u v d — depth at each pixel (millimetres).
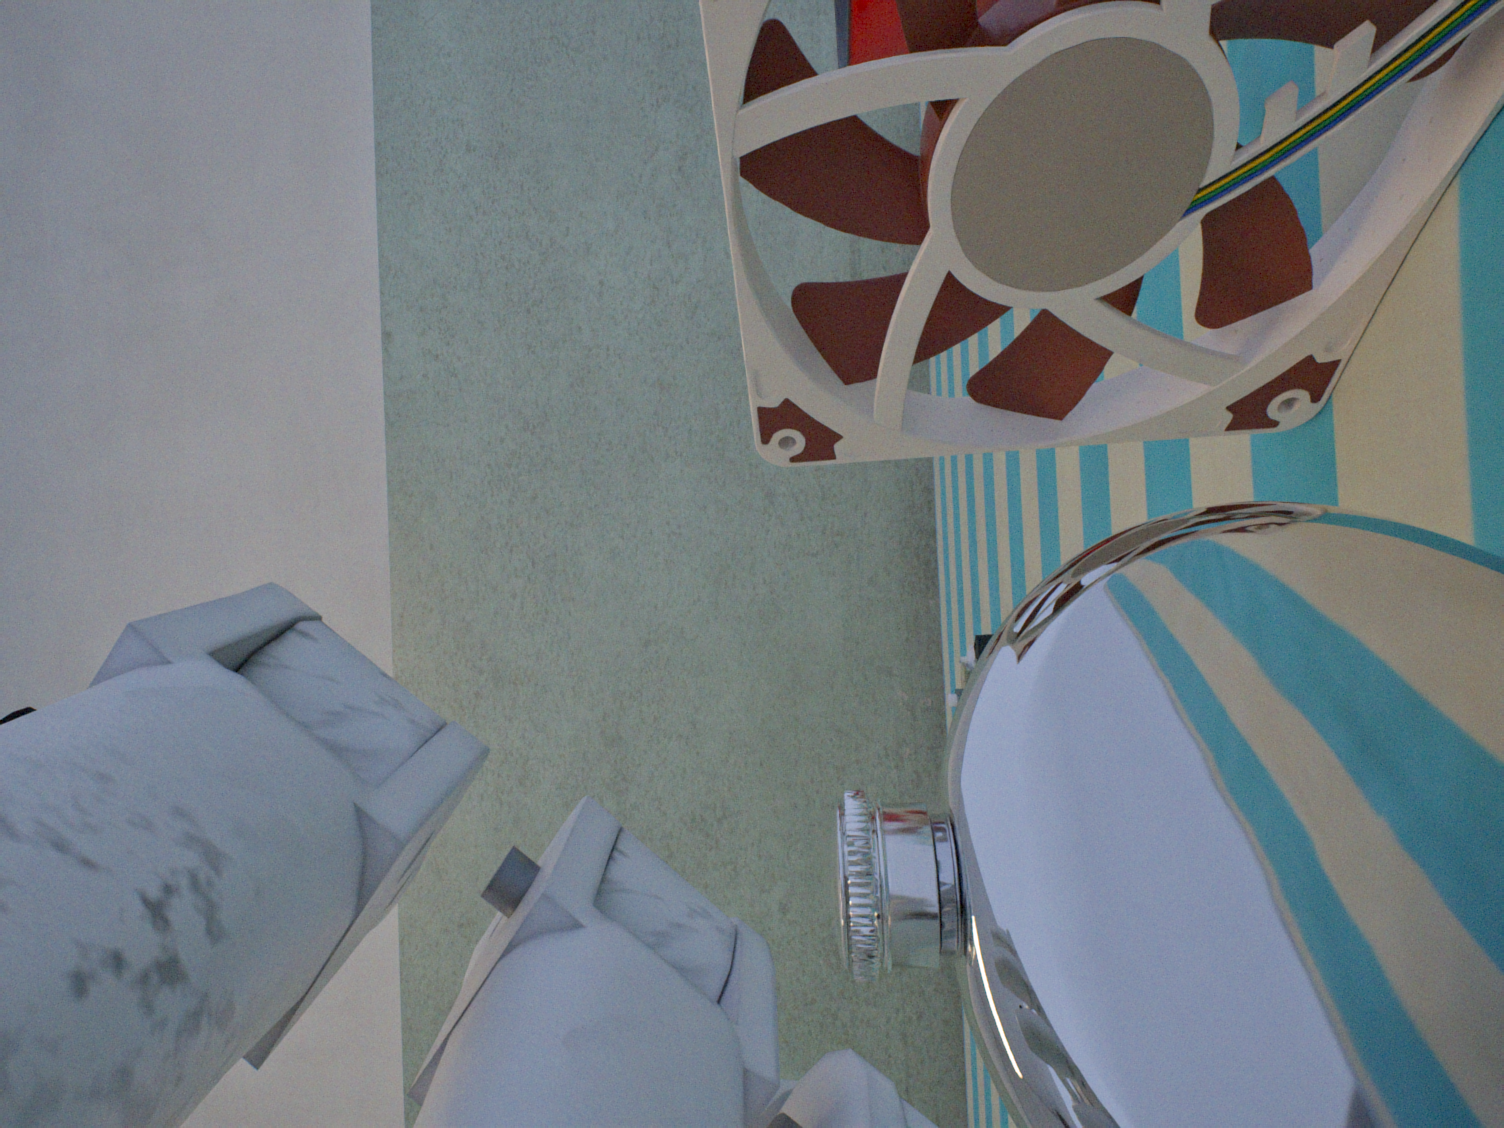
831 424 189
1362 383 168
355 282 973
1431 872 93
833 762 897
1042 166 145
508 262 951
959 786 109
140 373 1004
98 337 1012
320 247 979
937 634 886
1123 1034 91
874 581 895
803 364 179
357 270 973
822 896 896
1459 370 144
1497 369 136
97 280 1013
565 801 932
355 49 979
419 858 50
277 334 983
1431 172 146
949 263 159
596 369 937
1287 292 168
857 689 895
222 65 999
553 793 933
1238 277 171
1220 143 140
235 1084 972
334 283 976
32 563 1016
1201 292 177
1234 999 90
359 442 969
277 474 980
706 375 922
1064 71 133
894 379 179
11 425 1023
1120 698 107
